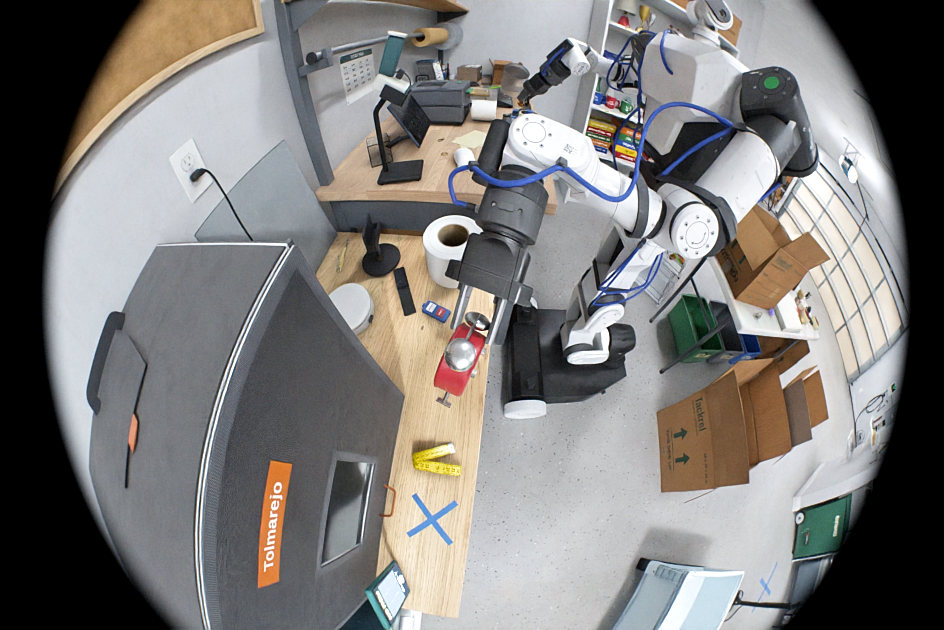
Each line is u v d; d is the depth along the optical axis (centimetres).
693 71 20.4
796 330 59.2
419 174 66.7
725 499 74.9
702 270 182.2
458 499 39.4
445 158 75.9
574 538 82.8
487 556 79.9
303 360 18.1
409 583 28.5
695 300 138.3
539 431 114.4
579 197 32.1
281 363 15.3
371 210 76.5
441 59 153.5
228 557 5.0
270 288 13.9
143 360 8.0
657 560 66.0
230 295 13.0
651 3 76.3
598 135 167.0
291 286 16.2
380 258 69.1
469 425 47.7
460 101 84.7
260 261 14.8
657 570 53.9
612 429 113.0
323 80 55.0
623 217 30.7
